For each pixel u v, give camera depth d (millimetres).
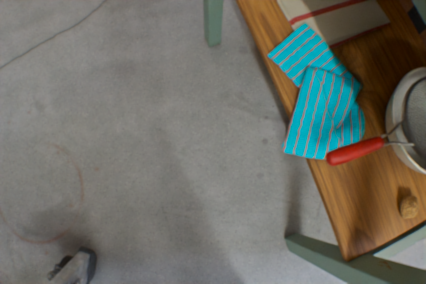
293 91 465
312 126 440
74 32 919
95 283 788
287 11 483
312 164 445
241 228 817
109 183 837
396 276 303
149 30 918
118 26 922
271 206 828
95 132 862
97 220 819
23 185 834
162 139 859
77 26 923
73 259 696
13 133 861
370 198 436
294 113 449
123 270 796
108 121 868
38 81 890
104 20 926
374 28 483
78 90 884
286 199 831
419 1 161
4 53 909
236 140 859
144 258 802
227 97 881
